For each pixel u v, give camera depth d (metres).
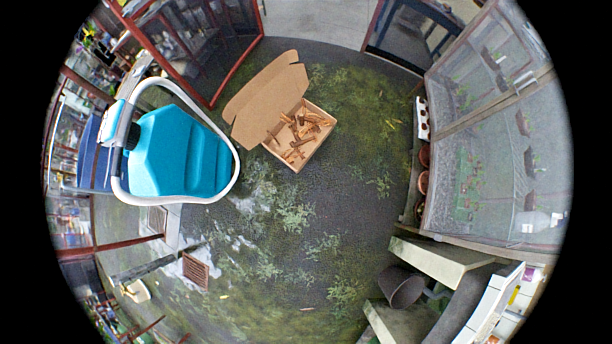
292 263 0.866
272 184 0.945
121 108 0.157
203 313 0.735
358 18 1.284
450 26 0.457
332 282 0.844
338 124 1.015
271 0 1.369
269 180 0.949
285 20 1.234
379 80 1.094
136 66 0.458
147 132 0.300
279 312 0.790
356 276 0.852
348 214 0.923
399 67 1.140
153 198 0.306
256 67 1.094
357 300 0.815
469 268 0.277
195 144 0.593
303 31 1.190
